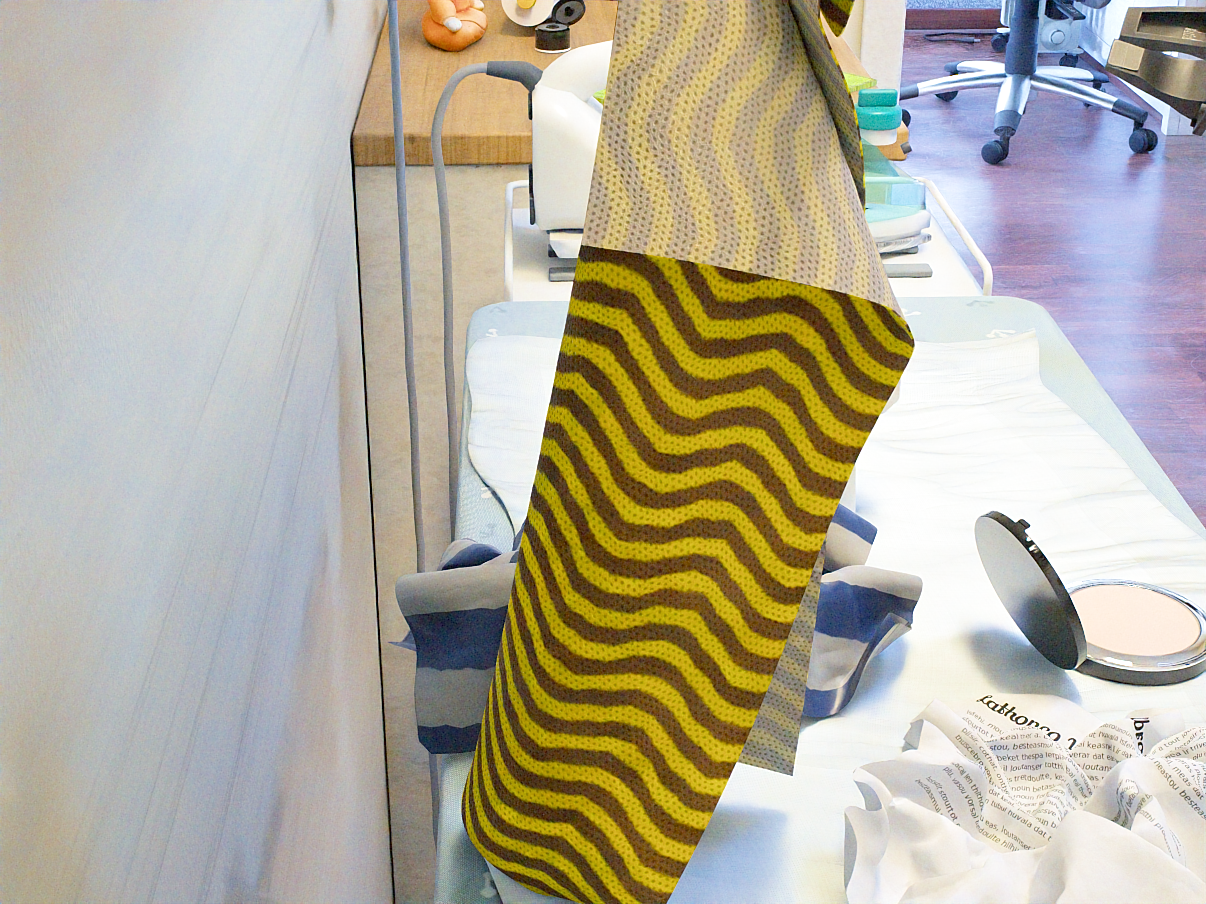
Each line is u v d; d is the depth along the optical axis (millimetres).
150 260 668
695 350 573
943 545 890
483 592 713
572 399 581
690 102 520
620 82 515
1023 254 3885
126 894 613
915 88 4685
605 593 594
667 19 514
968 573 865
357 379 1500
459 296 1527
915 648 805
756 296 579
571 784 618
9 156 485
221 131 832
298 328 1108
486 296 1528
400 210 1400
